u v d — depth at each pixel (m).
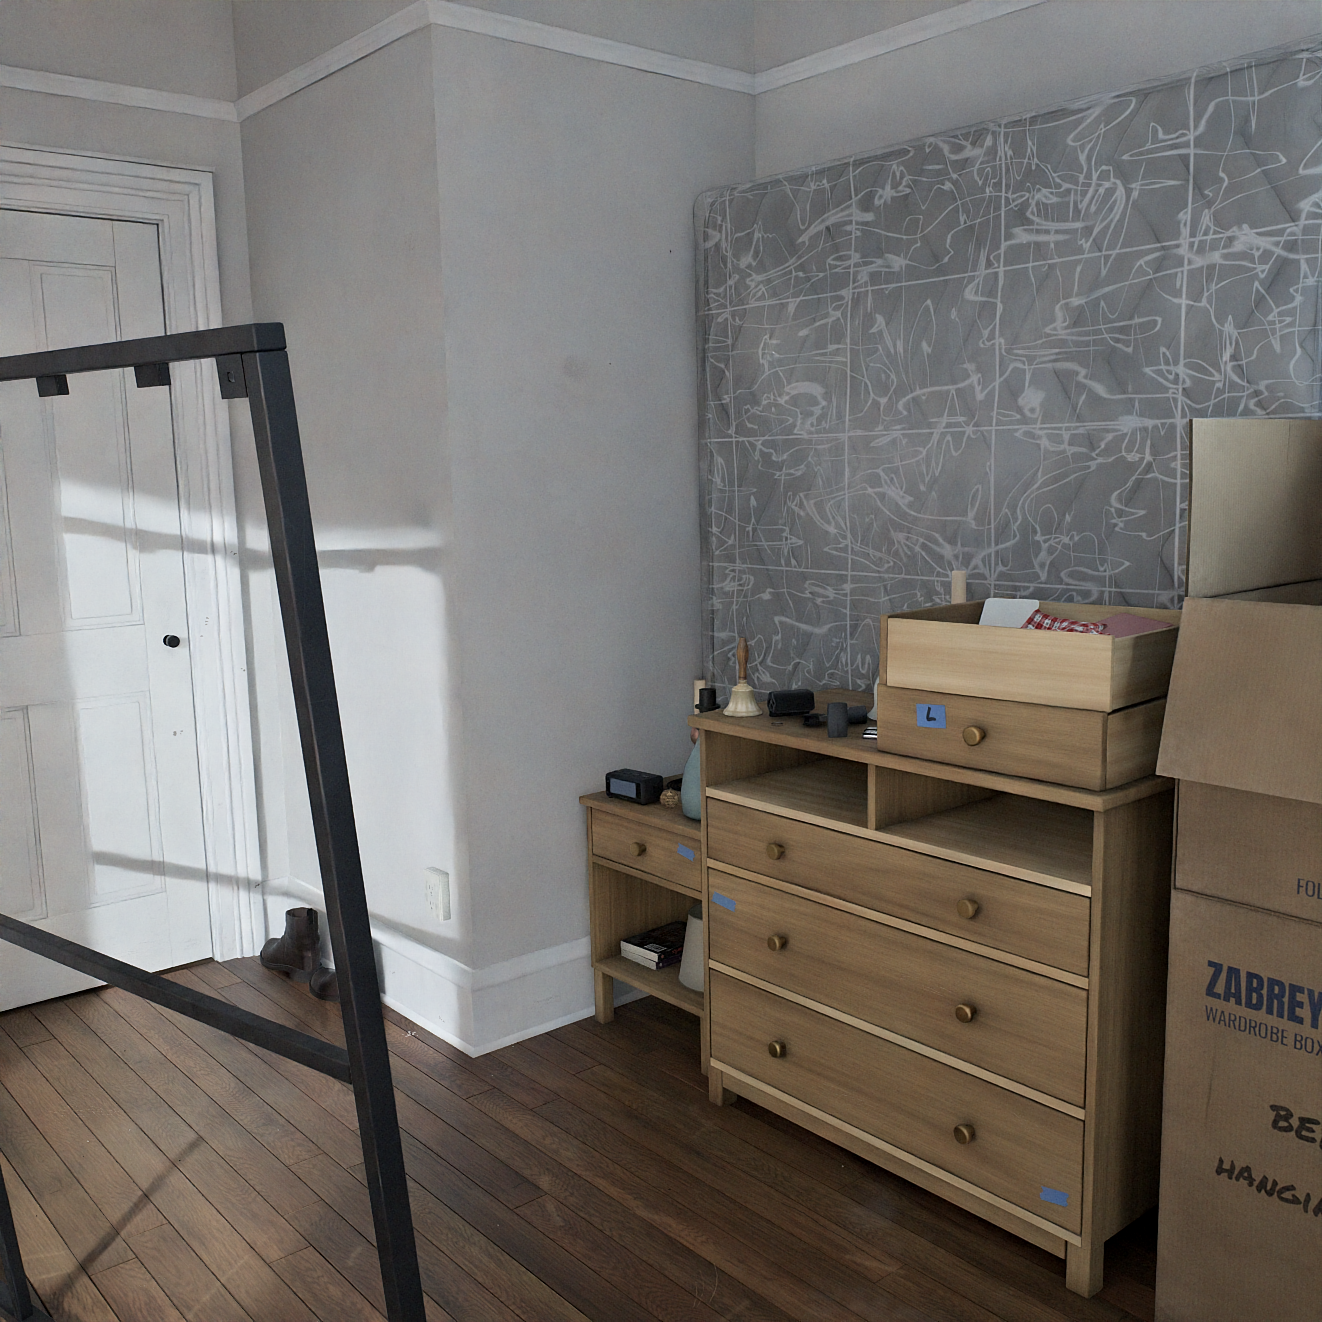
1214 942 1.957
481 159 2.917
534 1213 2.461
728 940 2.757
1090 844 2.295
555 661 3.188
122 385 3.450
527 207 3.006
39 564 3.360
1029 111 2.814
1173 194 2.337
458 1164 2.639
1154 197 2.365
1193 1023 1.998
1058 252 2.527
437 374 2.945
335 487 3.384
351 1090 2.964
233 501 3.618
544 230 3.042
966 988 2.287
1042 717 2.103
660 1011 3.353
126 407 3.463
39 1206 2.527
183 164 3.434
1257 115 2.214
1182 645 1.914
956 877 2.276
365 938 1.343
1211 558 1.968
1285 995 1.883
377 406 3.169
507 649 3.094
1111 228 2.437
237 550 3.640
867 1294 2.201
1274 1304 1.949
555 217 3.058
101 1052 3.186
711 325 3.291
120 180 3.351
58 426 3.360
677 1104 2.867
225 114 3.532
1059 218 2.516
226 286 3.592
